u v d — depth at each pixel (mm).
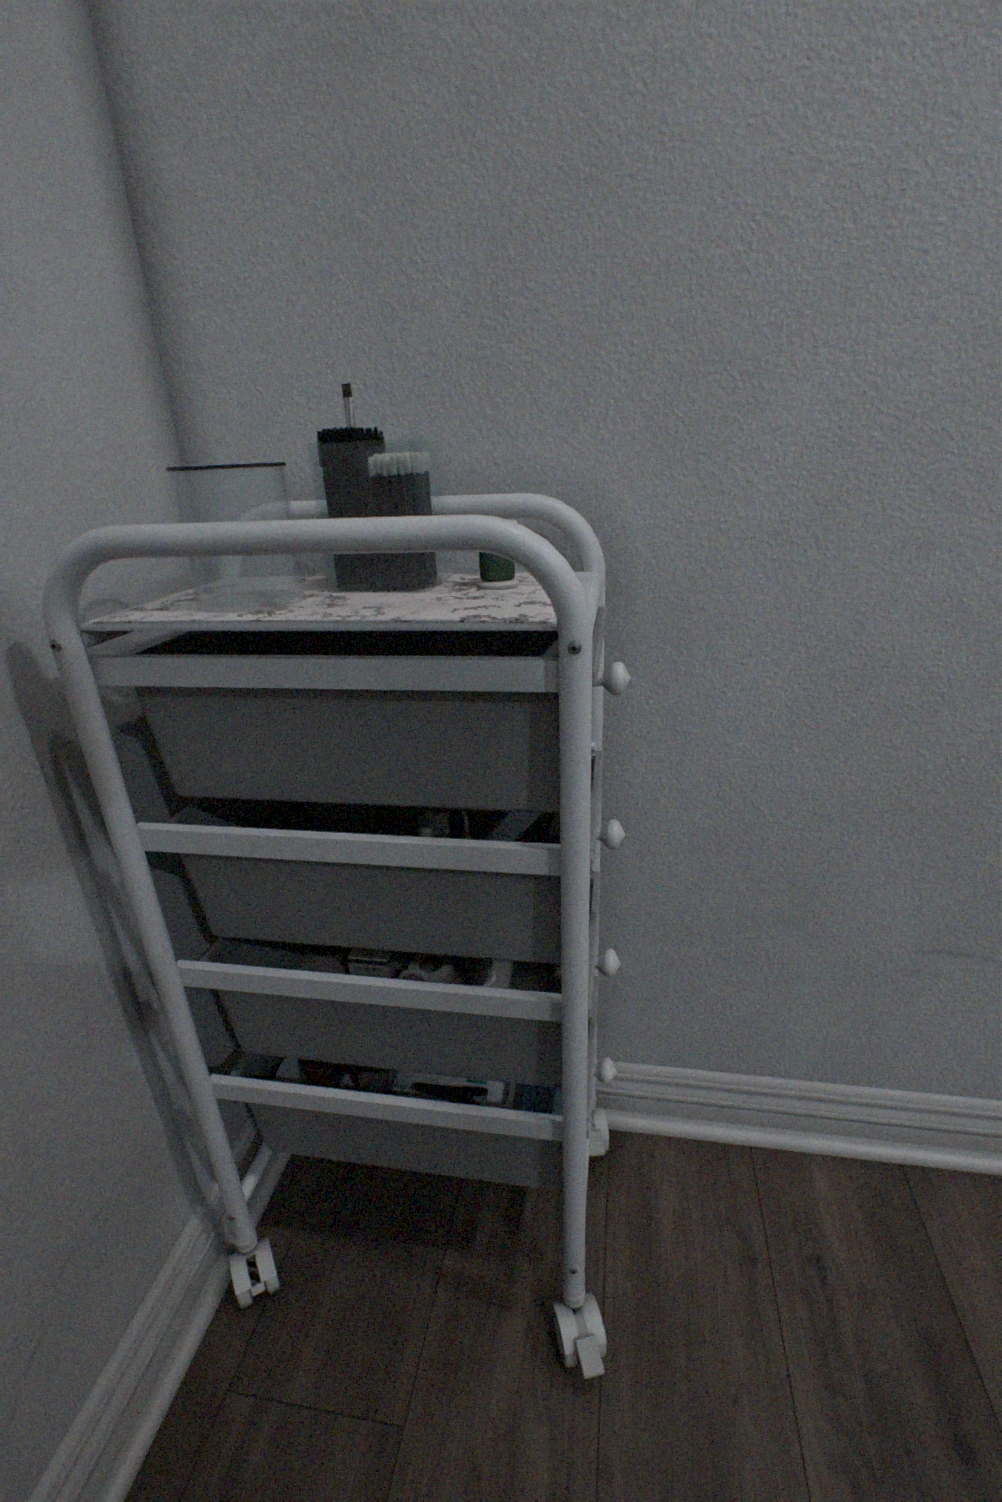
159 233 615
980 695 656
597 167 545
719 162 531
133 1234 659
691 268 561
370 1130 689
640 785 753
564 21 513
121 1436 631
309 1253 799
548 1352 701
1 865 506
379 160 566
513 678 454
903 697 669
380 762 518
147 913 572
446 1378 685
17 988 523
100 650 595
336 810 745
